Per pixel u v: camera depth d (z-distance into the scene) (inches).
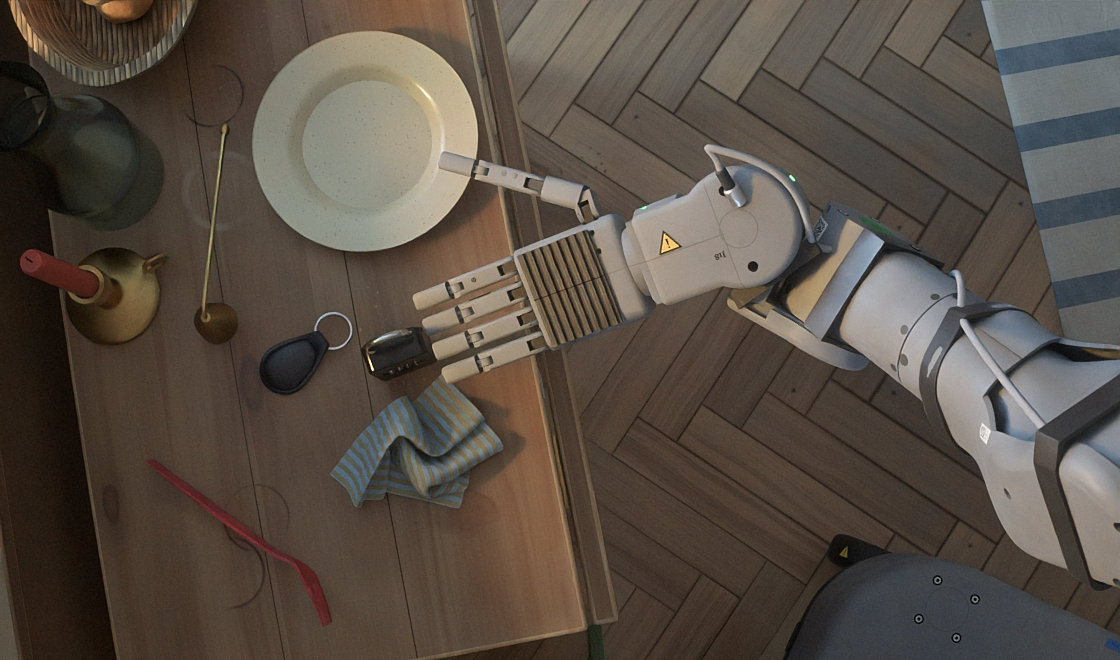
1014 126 73.98
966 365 31.34
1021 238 73.33
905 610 56.19
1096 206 73.38
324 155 44.03
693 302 72.95
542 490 42.79
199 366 43.35
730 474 71.76
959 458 71.80
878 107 74.31
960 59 74.65
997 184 73.72
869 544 65.19
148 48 44.50
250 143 44.29
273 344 43.43
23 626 38.61
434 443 42.56
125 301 43.21
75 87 44.58
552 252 38.28
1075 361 32.01
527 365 43.31
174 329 43.51
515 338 43.42
